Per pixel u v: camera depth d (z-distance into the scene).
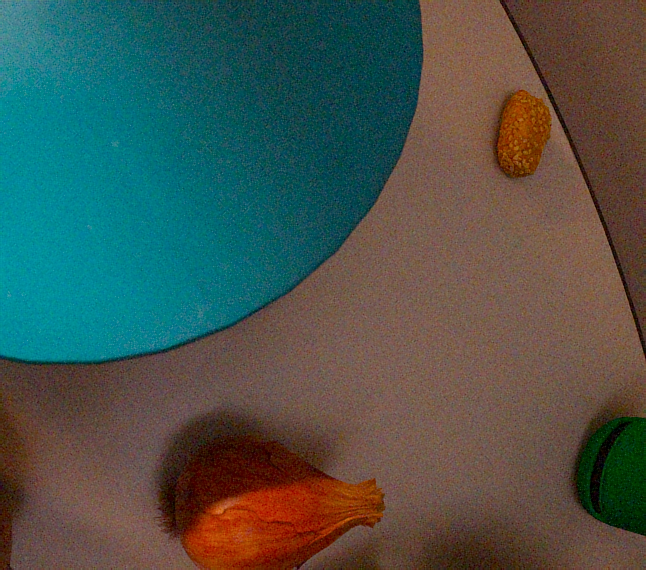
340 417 0.218
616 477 0.241
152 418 0.189
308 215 0.134
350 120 0.139
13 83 0.106
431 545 0.236
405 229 0.230
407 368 0.230
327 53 0.136
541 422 0.261
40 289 0.110
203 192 0.124
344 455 0.219
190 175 0.123
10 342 0.106
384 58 0.142
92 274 0.114
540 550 0.264
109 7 0.114
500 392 0.250
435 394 0.236
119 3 0.115
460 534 0.242
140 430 0.188
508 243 0.252
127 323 0.117
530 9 0.288
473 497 0.244
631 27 0.241
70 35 0.111
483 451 0.246
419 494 0.233
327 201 0.136
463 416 0.242
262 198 0.130
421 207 0.233
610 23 0.250
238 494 0.158
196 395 0.196
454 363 0.240
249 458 0.167
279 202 0.131
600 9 0.250
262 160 0.130
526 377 0.257
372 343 0.224
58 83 0.110
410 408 0.231
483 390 0.246
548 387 0.263
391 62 0.143
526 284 0.257
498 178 0.251
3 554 0.125
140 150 0.118
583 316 0.273
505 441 0.252
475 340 0.244
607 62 0.266
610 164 0.303
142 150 0.118
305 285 0.213
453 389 0.239
